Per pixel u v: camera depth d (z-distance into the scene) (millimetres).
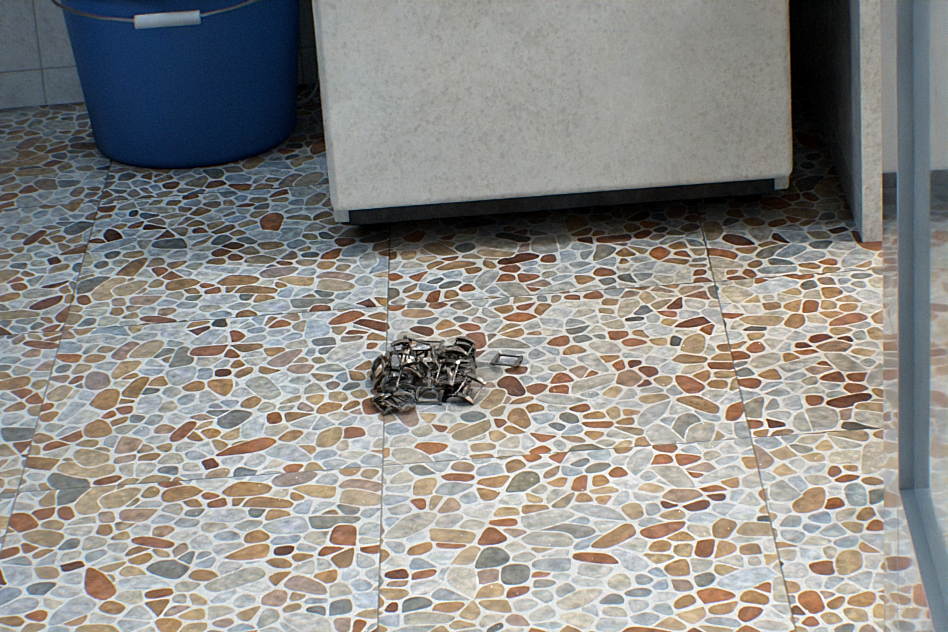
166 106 3703
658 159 3361
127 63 3683
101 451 2994
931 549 2177
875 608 2578
